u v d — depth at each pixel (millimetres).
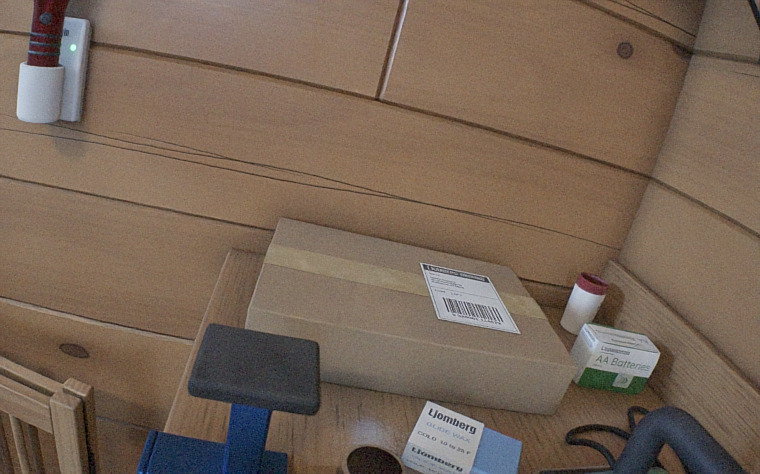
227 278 556
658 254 612
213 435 340
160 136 572
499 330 471
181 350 686
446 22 554
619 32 572
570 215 662
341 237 591
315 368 280
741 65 498
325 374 428
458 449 357
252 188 608
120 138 567
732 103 511
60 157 566
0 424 561
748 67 487
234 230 627
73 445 502
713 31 548
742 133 492
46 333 657
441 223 649
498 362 431
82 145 564
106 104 550
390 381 433
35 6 440
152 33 526
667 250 596
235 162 593
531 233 667
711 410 451
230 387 247
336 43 553
